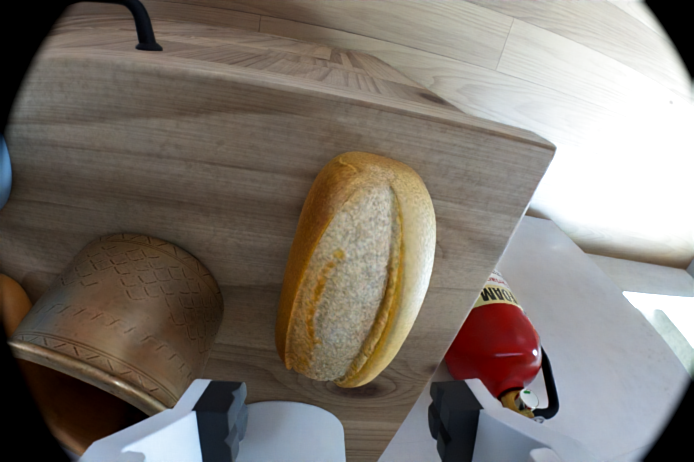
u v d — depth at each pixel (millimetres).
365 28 868
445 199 178
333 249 137
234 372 254
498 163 168
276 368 254
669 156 1131
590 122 1047
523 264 914
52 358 94
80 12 760
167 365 134
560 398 536
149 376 123
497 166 169
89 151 150
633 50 910
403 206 138
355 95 149
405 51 907
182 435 71
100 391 174
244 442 246
